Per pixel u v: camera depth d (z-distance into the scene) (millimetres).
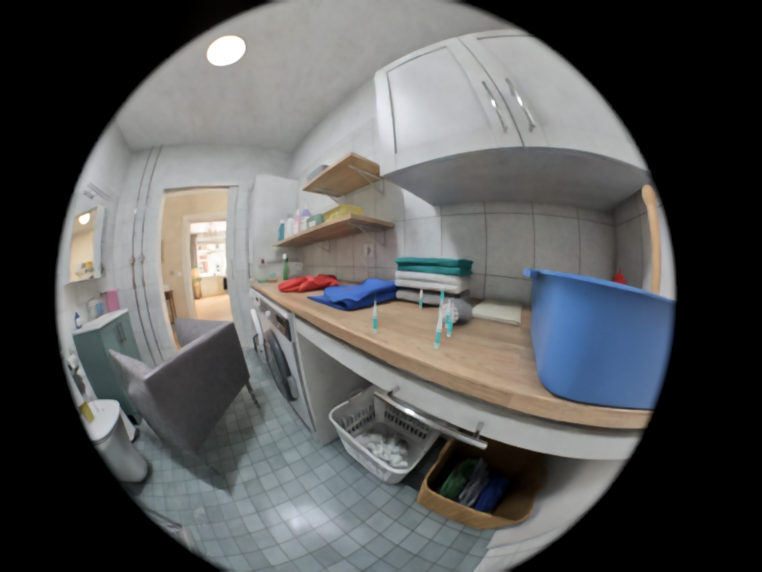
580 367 75
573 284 84
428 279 506
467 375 185
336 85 751
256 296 1121
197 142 854
